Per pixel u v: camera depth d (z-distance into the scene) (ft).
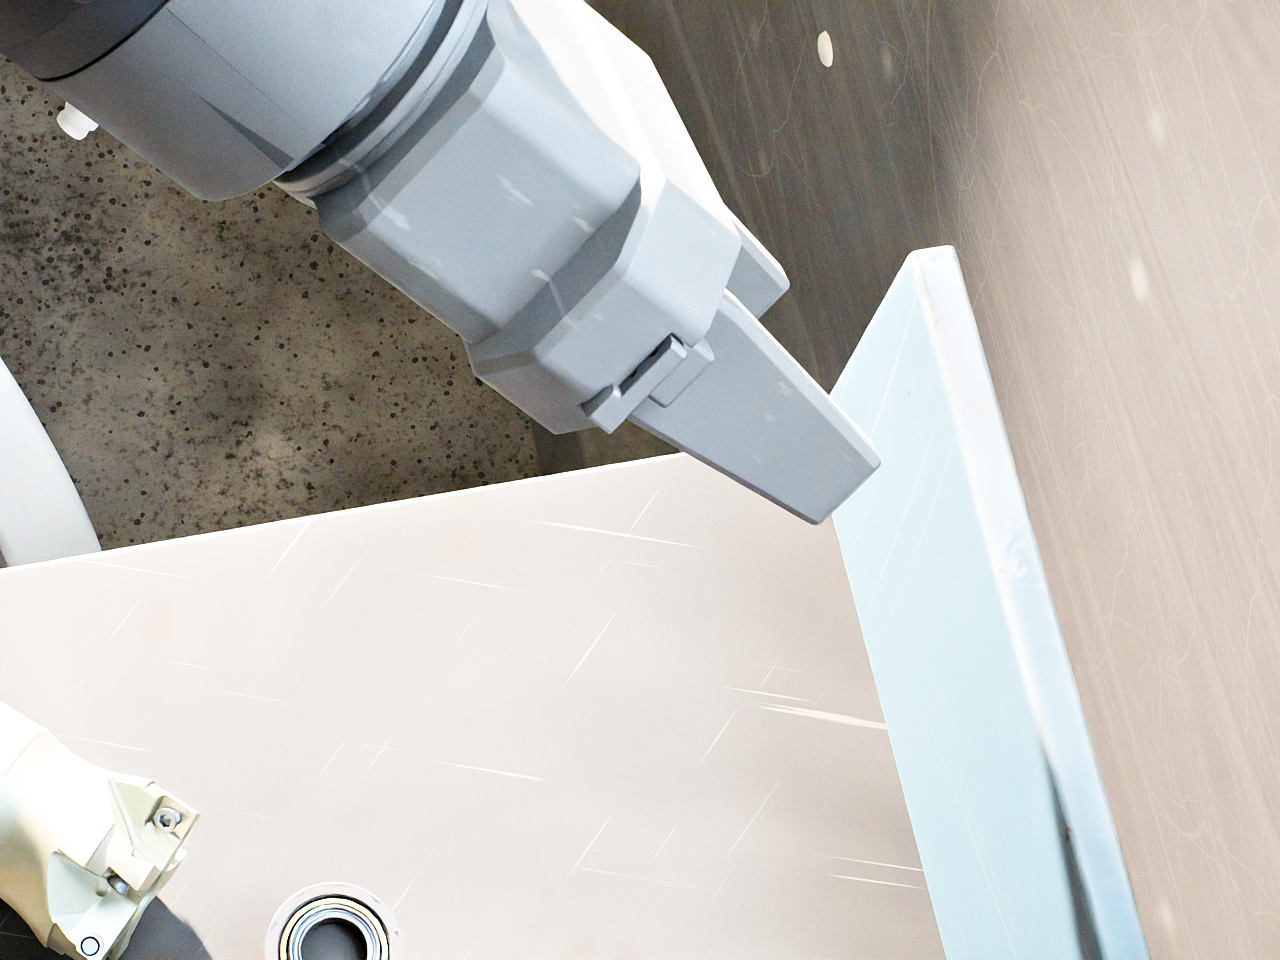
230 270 5.962
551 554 2.735
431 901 2.616
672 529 2.760
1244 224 3.045
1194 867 3.450
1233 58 3.006
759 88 4.637
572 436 5.553
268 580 2.688
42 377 5.832
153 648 2.652
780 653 2.737
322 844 2.618
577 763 2.675
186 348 5.895
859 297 4.323
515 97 1.965
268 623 2.675
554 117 1.981
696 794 2.682
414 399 5.931
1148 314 3.322
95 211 5.960
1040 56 3.503
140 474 5.798
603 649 2.713
